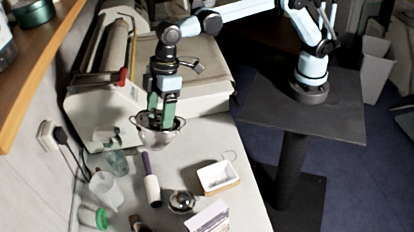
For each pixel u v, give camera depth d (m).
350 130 0.845
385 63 1.894
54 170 0.745
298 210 1.569
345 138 0.823
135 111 0.896
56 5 0.579
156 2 2.752
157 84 0.608
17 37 0.459
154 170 0.935
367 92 2.150
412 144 1.839
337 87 1.015
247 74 2.674
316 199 1.609
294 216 1.543
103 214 0.791
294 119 0.906
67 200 0.783
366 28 2.572
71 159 0.883
